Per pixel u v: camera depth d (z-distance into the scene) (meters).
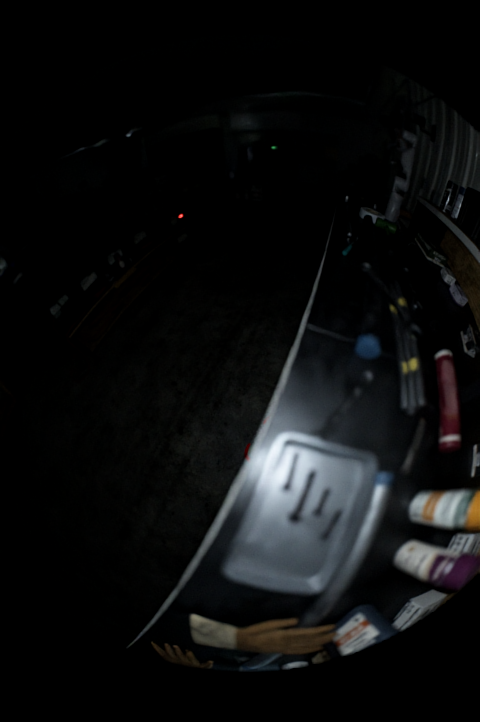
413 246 0.591
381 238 0.675
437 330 0.376
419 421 0.275
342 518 0.215
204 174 5.108
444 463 0.220
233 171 2.191
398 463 0.250
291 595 0.138
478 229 0.201
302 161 4.034
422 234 0.643
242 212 2.736
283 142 3.628
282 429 0.311
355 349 0.364
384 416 0.301
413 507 0.185
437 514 0.122
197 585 0.157
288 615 0.103
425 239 0.608
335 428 0.303
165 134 3.632
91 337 1.573
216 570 0.180
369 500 0.209
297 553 0.190
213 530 0.225
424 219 0.631
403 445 0.265
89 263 1.420
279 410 0.329
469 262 0.421
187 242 2.485
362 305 0.411
